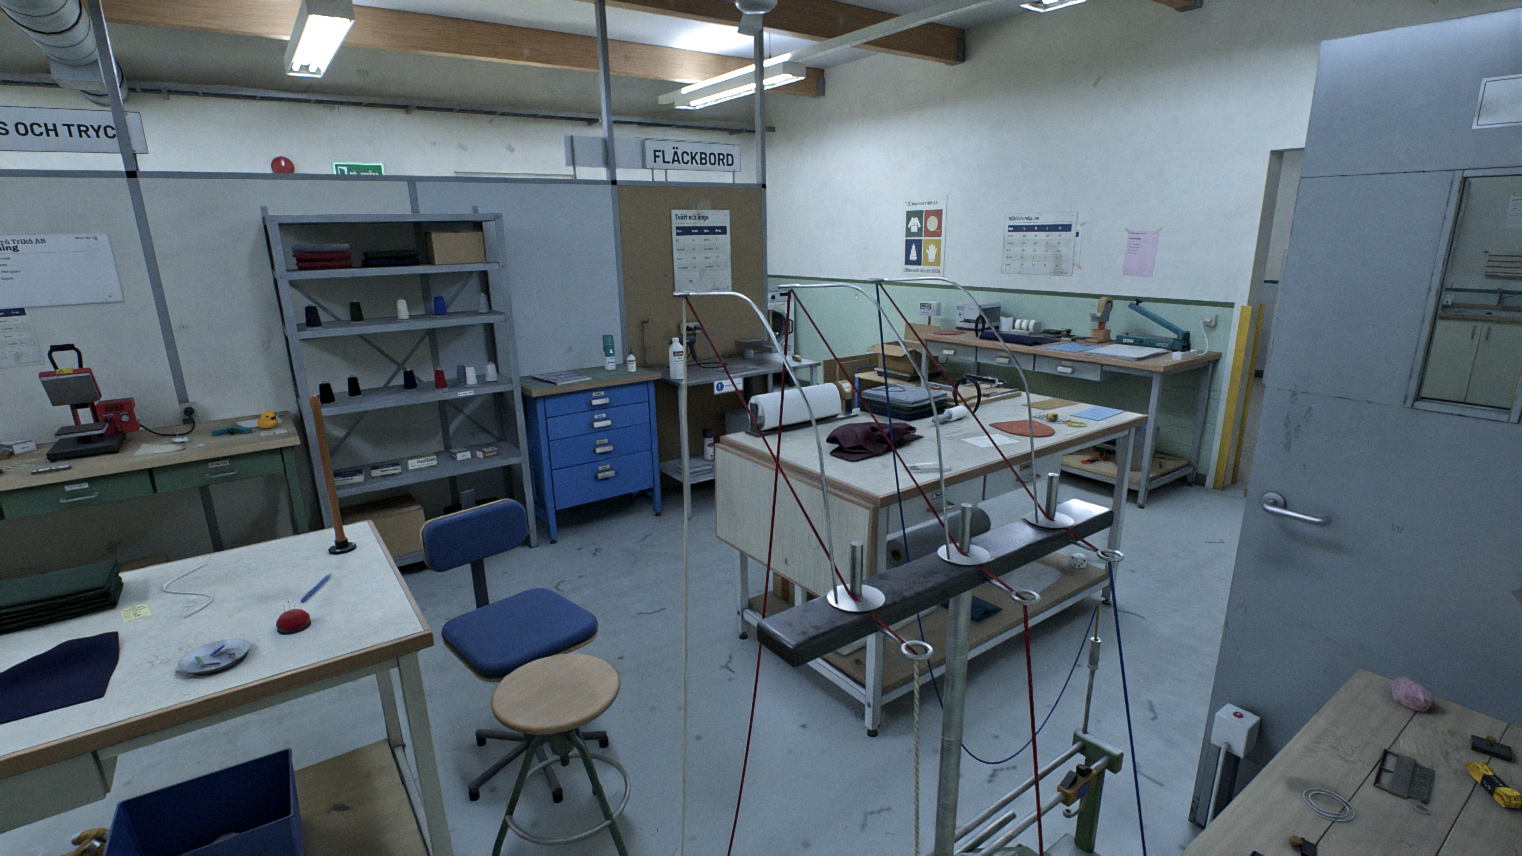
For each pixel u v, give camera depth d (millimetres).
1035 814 838
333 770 2138
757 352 5200
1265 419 1757
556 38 5530
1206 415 4733
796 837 2086
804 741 2483
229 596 1699
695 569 3777
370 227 3633
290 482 3146
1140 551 3876
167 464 2851
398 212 3692
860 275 7115
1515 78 1314
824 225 7410
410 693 1571
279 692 1386
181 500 3409
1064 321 5441
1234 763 1848
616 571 3771
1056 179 5294
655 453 4392
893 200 6602
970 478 2445
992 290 5910
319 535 2046
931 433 2879
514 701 1859
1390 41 1448
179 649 1478
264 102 5400
